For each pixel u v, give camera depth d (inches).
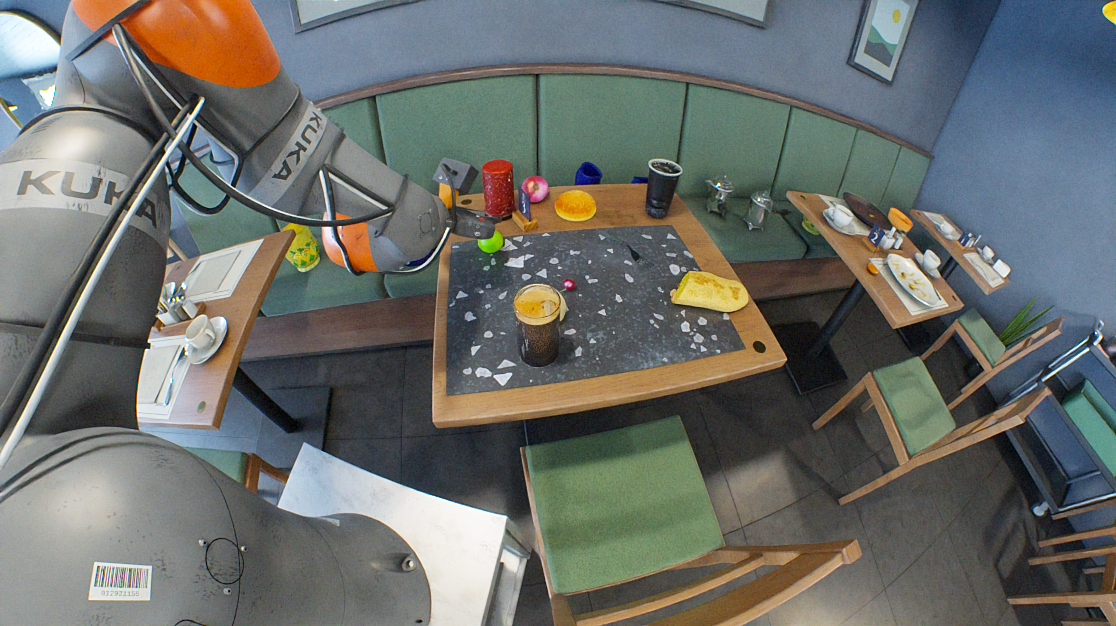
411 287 47.53
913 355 61.01
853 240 39.16
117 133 3.45
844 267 65.21
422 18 36.04
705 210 60.67
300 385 53.20
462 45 40.89
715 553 25.50
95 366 3.55
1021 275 40.99
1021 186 37.00
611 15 40.56
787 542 38.12
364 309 49.63
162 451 3.96
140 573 2.08
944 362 59.06
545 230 35.21
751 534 39.87
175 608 2.28
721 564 37.36
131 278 4.21
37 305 2.09
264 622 3.89
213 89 6.19
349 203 13.56
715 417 53.29
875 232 36.93
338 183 12.82
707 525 26.50
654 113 50.89
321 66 36.42
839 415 52.03
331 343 53.59
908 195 70.59
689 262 32.70
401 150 47.60
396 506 17.14
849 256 36.30
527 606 34.25
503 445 49.86
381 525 15.65
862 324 67.68
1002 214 44.16
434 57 41.27
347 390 53.73
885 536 34.92
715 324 27.71
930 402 32.85
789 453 48.11
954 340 64.43
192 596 2.66
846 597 29.87
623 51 45.49
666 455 31.39
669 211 38.73
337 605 7.70
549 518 27.33
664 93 48.61
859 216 42.24
